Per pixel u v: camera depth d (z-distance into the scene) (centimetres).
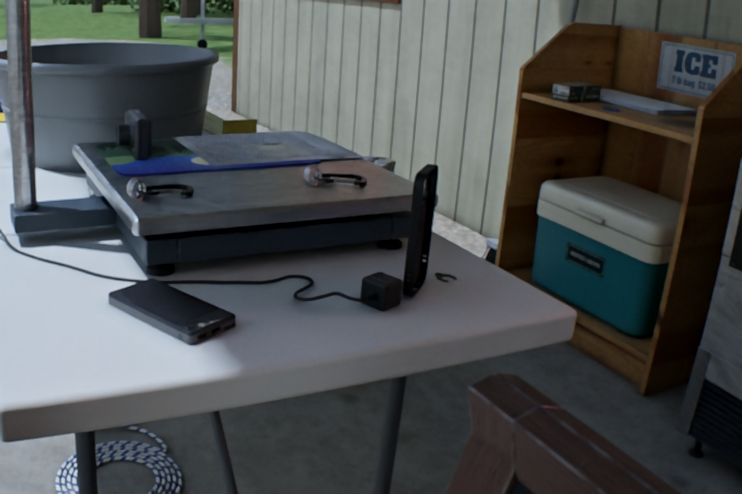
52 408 66.6
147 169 108.2
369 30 418.1
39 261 97.9
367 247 105.1
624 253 214.1
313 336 79.1
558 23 283.2
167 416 70.8
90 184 122.8
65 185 132.2
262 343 77.5
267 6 544.4
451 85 353.6
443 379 217.1
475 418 40.8
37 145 141.2
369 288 85.6
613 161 262.5
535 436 35.7
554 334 85.0
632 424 191.2
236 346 76.8
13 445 183.0
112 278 92.6
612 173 263.5
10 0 94.6
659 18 236.9
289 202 95.1
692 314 201.8
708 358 167.3
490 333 81.3
